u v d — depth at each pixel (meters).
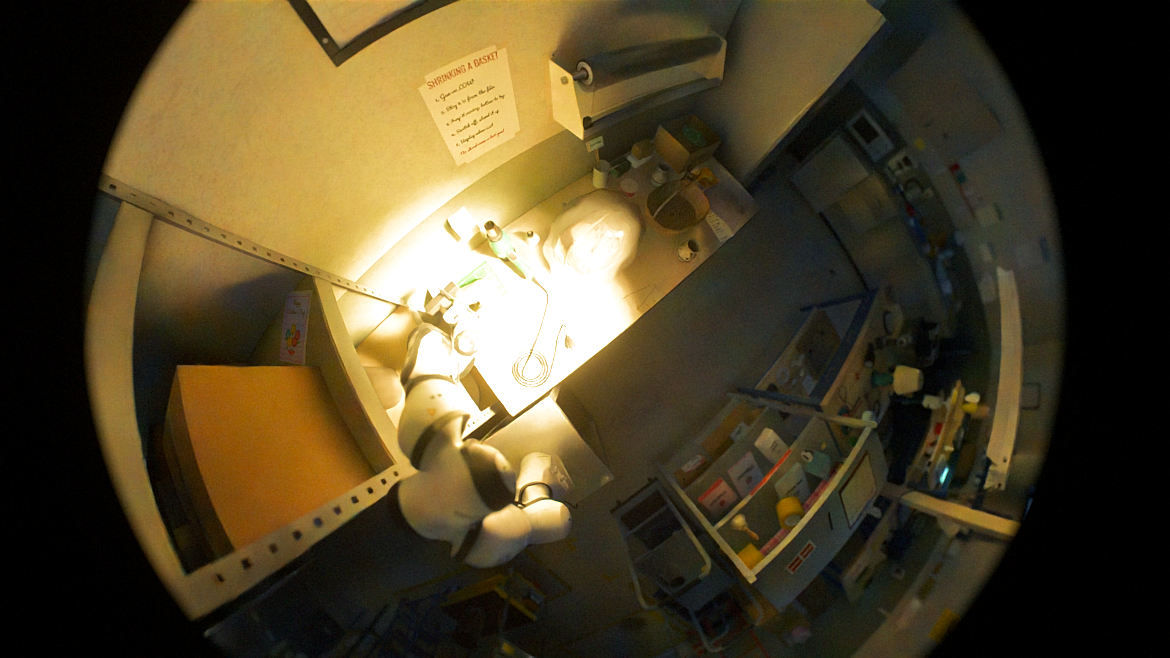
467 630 0.885
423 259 0.799
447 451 0.309
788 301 1.881
